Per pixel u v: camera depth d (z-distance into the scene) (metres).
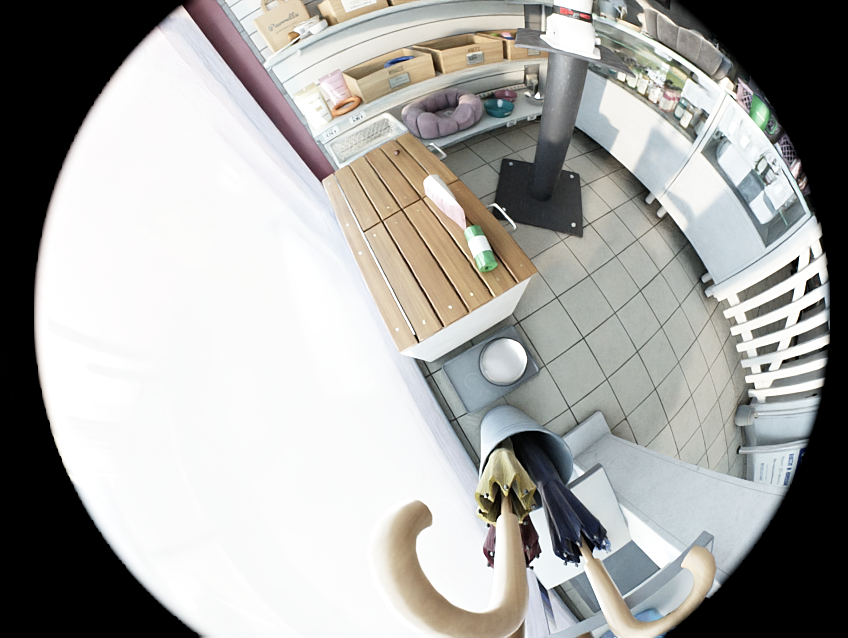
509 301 0.649
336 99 0.656
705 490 0.159
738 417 0.473
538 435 0.650
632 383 0.770
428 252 0.578
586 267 0.934
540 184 0.943
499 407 0.817
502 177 1.117
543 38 0.330
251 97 0.523
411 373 0.895
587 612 0.374
